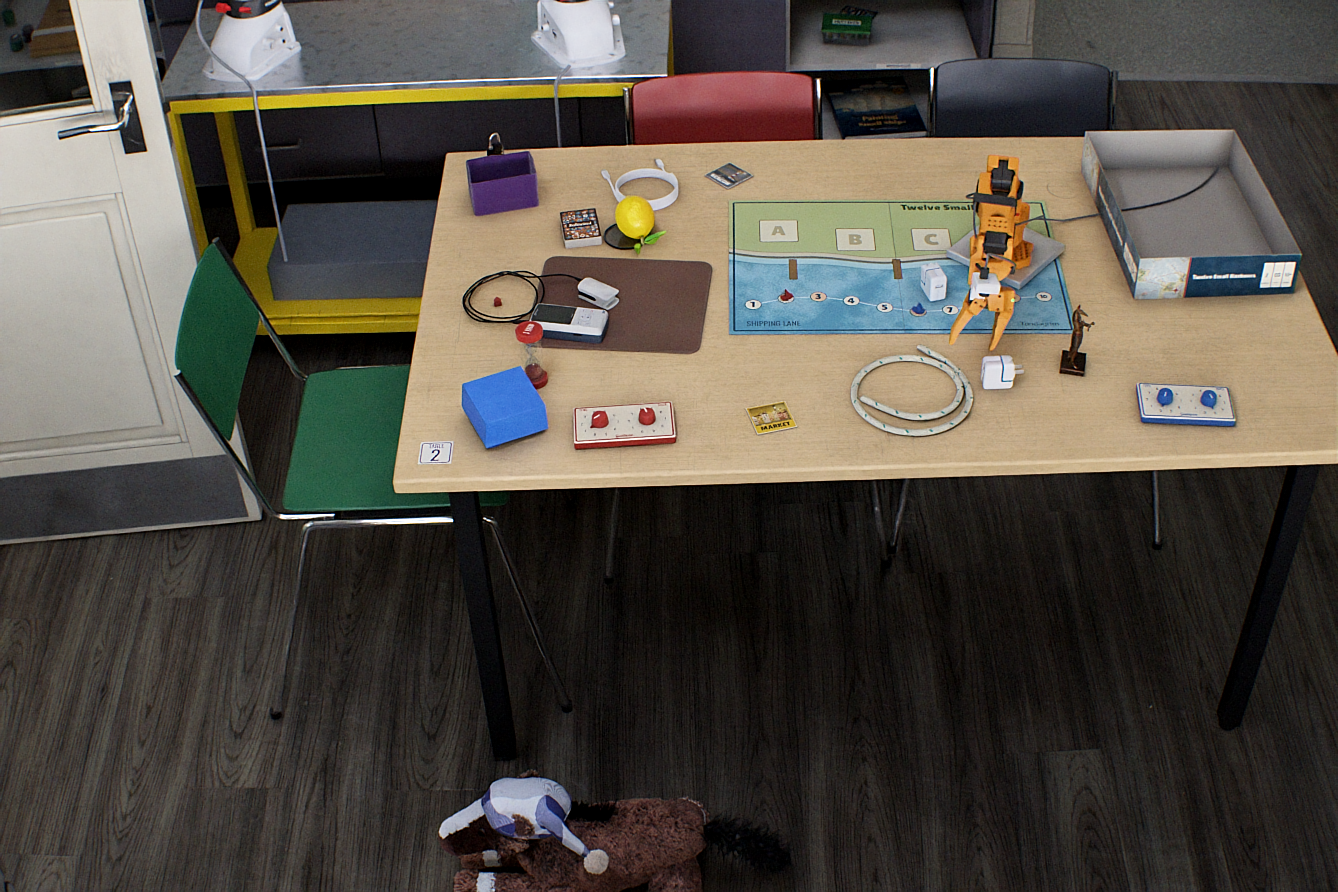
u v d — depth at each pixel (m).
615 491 3.344
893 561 3.459
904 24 4.333
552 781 2.784
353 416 3.155
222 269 3.039
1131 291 2.857
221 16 3.730
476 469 2.599
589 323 2.792
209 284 2.979
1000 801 3.011
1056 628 3.307
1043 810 2.990
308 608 3.422
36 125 2.917
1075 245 2.964
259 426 3.836
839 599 3.390
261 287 3.971
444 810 3.047
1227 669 3.204
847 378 2.722
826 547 3.496
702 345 2.795
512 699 3.234
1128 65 4.882
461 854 2.825
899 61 4.192
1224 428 2.602
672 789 3.066
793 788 3.056
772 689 3.229
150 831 3.020
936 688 3.212
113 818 3.042
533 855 2.805
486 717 3.039
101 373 3.307
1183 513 3.522
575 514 3.593
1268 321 2.794
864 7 4.406
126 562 3.533
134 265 3.146
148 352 3.296
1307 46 4.971
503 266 2.974
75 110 2.910
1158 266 2.801
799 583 3.426
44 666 3.322
